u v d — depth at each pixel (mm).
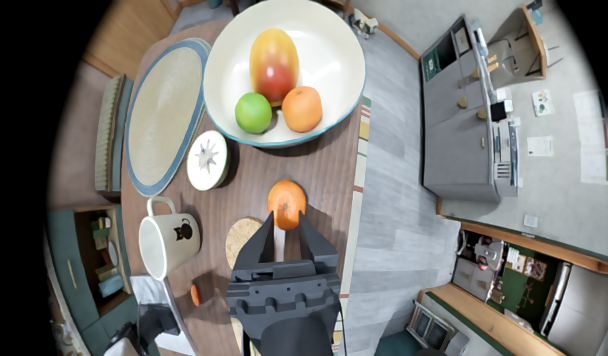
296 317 77
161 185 110
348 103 150
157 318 116
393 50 795
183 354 176
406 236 1240
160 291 128
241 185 178
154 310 115
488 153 426
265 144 114
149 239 77
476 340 641
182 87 82
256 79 101
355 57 125
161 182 108
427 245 1379
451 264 1710
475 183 563
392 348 1306
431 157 964
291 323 73
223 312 202
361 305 1240
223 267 190
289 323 72
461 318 904
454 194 940
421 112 1031
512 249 816
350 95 151
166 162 106
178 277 157
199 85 98
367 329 1344
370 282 1213
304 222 127
